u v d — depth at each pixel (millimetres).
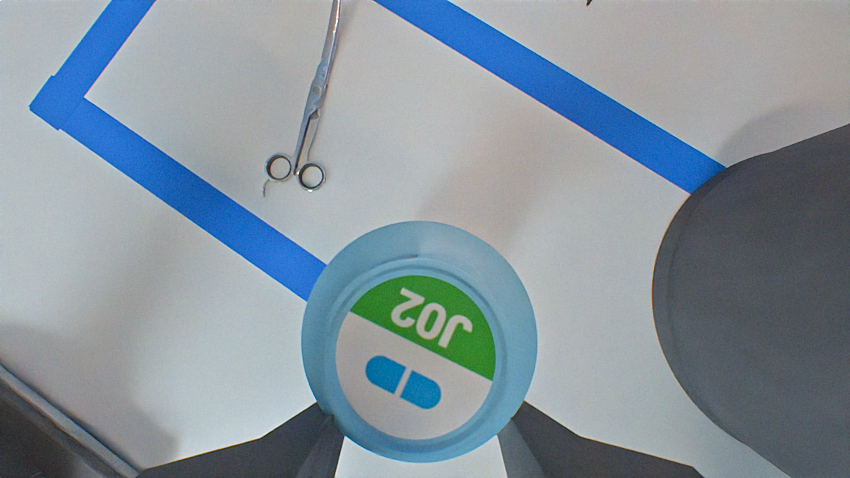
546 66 232
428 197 229
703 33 230
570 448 72
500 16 236
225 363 226
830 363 115
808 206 134
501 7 236
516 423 84
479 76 233
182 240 233
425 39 236
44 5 248
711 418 206
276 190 233
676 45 230
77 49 245
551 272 222
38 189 239
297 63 238
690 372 193
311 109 228
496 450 216
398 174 230
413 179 230
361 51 237
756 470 210
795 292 128
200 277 230
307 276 228
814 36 227
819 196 132
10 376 227
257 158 235
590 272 221
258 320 227
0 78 246
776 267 137
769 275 139
